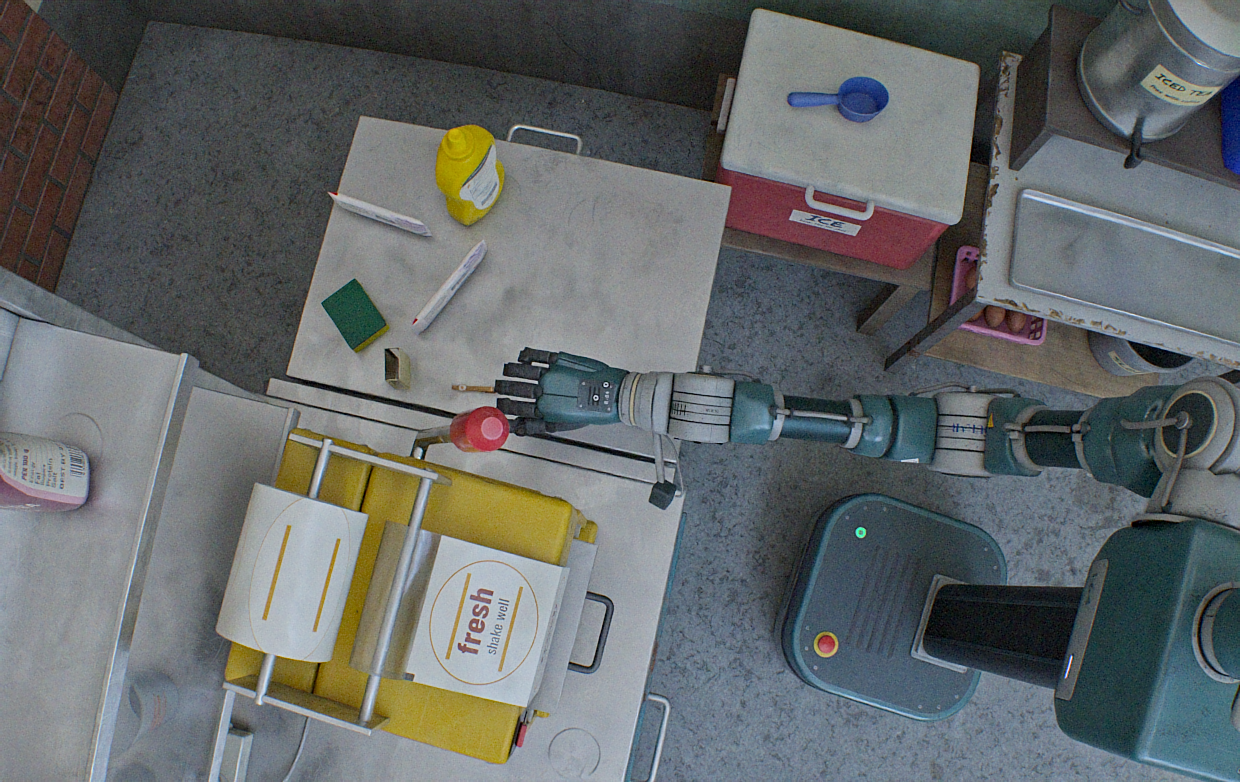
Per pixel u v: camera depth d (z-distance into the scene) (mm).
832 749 2022
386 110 2279
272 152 2268
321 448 843
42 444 659
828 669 1817
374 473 911
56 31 1977
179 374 727
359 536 832
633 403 1076
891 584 1840
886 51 1544
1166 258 1526
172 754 944
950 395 1078
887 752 2018
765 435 1067
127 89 2308
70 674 705
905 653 1819
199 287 2215
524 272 1313
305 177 2255
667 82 2169
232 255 2226
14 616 713
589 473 1267
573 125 2264
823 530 1866
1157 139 1350
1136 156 1318
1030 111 1483
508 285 1311
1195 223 1541
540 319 1302
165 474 735
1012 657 1358
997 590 1521
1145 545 781
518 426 1110
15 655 708
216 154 2270
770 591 2081
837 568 1849
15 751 695
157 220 2245
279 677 879
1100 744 740
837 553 1853
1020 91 1551
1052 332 1946
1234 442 732
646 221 1323
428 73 2294
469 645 859
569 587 1081
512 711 872
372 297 1311
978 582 1838
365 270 1318
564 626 1074
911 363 2158
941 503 2105
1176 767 679
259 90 2296
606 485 1264
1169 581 720
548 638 947
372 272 1317
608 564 1248
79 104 2140
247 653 883
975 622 1558
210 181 2259
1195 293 1515
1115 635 781
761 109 1528
